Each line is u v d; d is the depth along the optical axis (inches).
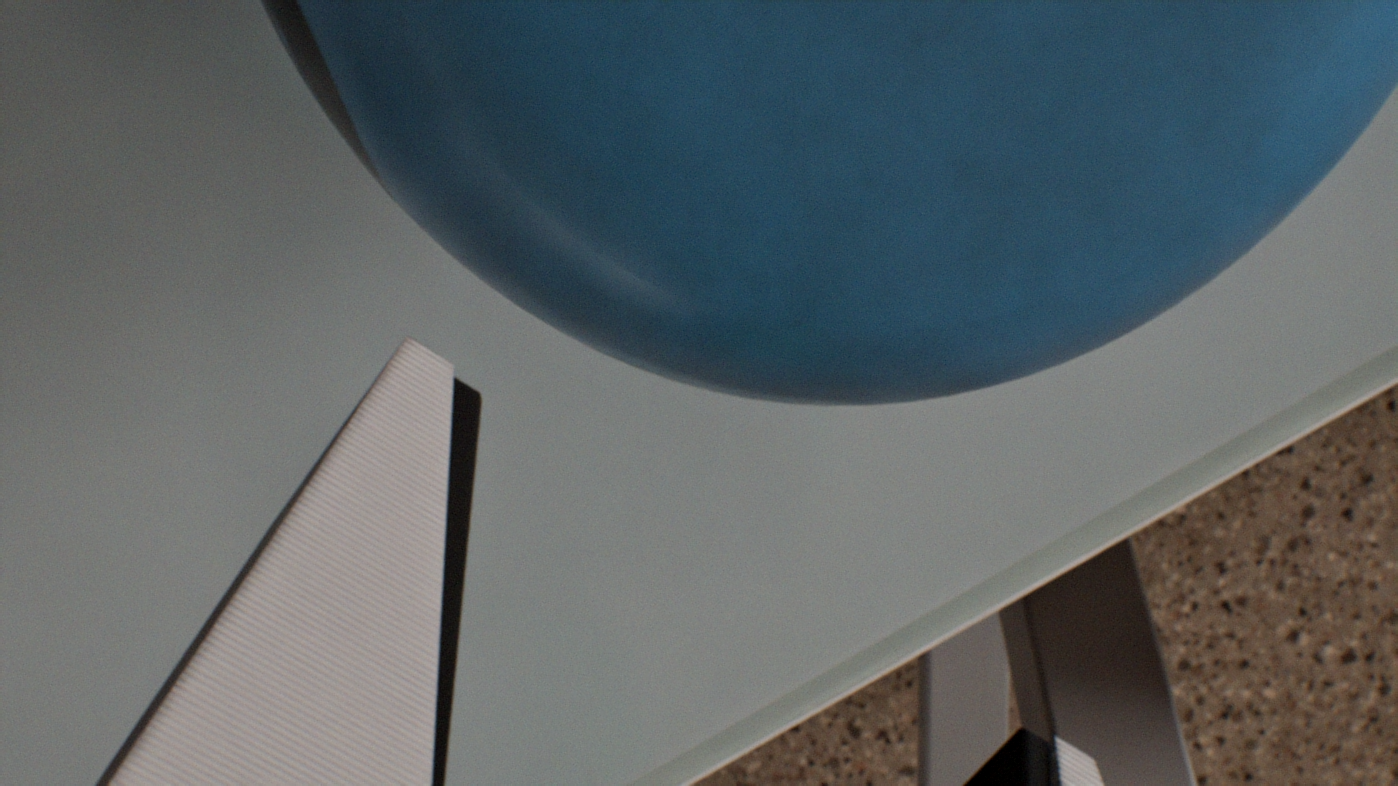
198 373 12.68
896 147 9.33
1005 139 9.33
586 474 12.96
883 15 9.14
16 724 13.36
